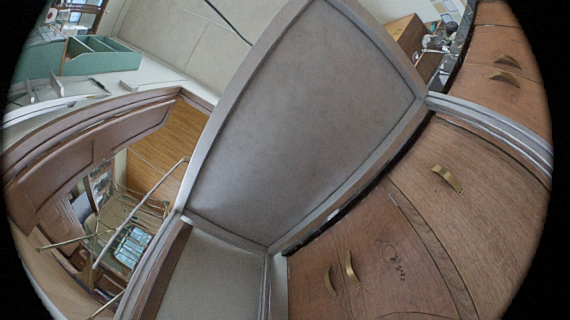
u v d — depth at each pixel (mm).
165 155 2721
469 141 226
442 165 296
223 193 515
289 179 484
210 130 377
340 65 335
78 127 456
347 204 556
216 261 517
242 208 544
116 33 1466
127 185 3171
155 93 1183
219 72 2086
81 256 990
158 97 1255
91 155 675
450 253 172
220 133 420
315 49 321
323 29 296
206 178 489
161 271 350
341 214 581
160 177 2973
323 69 342
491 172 142
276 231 601
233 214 561
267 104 385
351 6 234
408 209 351
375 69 331
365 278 334
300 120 402
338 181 486
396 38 1144
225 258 550
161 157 2743
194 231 562
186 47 1874
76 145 469
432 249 224
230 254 579
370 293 287
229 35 1836
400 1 916
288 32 304
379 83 347
